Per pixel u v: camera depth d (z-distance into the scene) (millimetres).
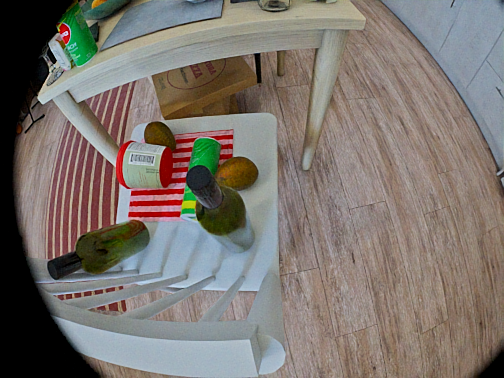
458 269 913
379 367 731
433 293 869
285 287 884
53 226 876
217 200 285
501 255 931
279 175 1083
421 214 1030
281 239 966
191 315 808
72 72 351
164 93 738
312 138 871
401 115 1273
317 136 865
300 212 1017
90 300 160
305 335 802
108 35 405
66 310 101
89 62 361
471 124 1304
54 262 197
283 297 867
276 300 210
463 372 659
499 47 869
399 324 816
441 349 743
